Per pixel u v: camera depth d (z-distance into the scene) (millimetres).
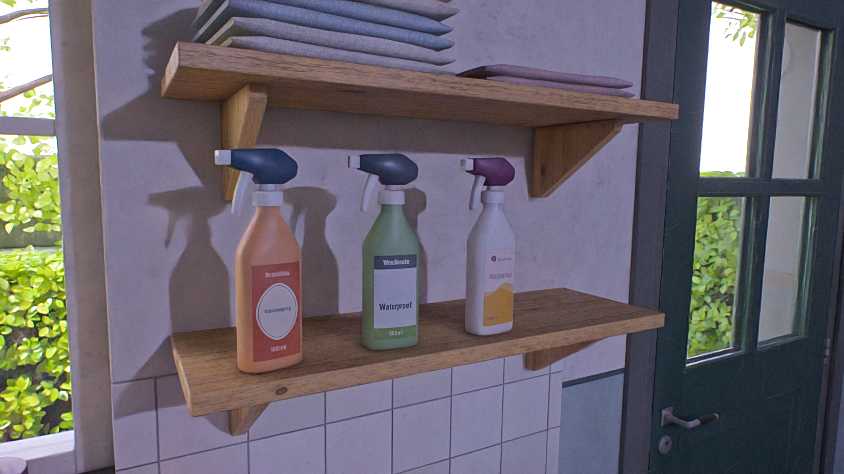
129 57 730
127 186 744
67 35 823
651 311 963
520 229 1103
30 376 2716
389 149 937
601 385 1278
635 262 1270
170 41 752
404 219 724
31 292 2628
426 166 977
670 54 1276
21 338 2681
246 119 641
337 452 941
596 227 1213
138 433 778
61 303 2690
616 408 1314
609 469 1325
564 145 1014
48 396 2736
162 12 743
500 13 1023
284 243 634
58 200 11117
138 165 748
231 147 720
